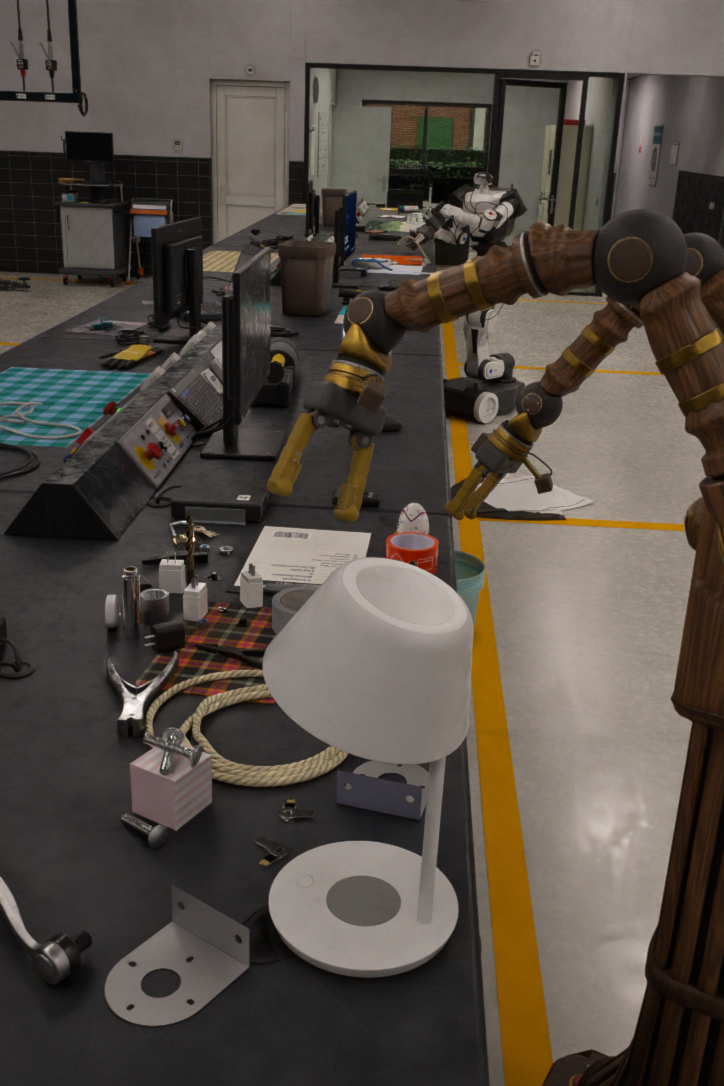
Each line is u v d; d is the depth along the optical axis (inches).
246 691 57.65
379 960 38.87
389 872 43.48
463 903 42.85
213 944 40.07
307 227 275.78
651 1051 59.96
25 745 52.62
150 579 72.34
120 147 488.96
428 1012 37.47
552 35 460.88
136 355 137.05
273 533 80.96
